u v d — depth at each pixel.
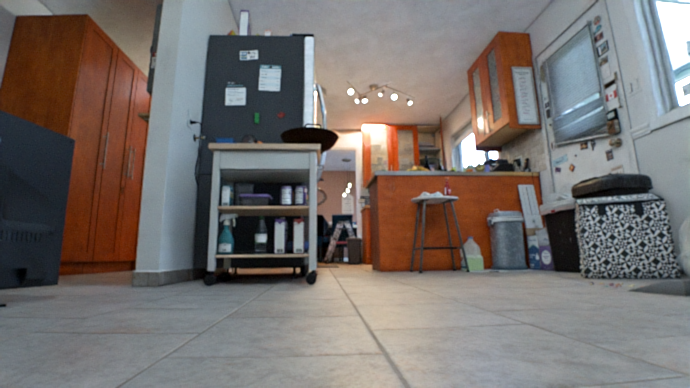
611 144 2.345
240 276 2.564
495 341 0.577
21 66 2.579
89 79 2.753
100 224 2.907
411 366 0.459
